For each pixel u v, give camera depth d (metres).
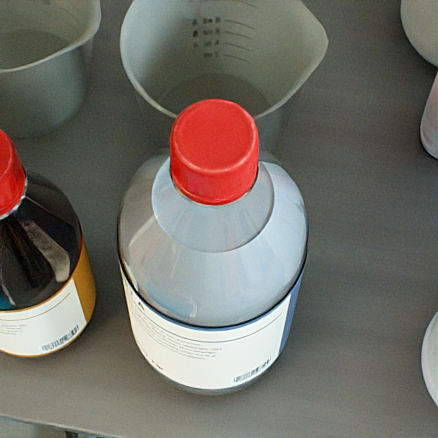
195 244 0.495
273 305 0.536
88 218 0.695
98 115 0.721
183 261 0.498
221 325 0.531
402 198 0.701
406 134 0.718
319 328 0.670
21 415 0.649
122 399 0.653
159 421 0.649
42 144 0.713
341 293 0.678
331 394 0.655
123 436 0.646
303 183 0.705
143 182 0.515
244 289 0.507
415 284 0.680
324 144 0.715
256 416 0.650
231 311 0.515
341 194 0.702
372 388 0.657
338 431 0.647
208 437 0.646
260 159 0.511
